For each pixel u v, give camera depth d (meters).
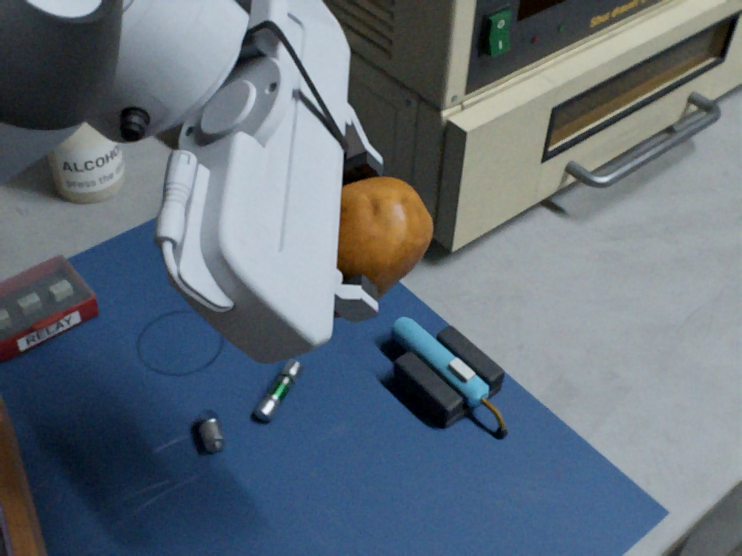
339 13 0.756
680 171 0.910
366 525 0.625
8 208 0.840
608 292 0.790
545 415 0.695
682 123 0.967
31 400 0.689
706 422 0.697
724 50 0.914
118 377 0.706
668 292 0.792
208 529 0.619
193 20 0.356
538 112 0.752
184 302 0.763
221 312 0.375
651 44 0.811
